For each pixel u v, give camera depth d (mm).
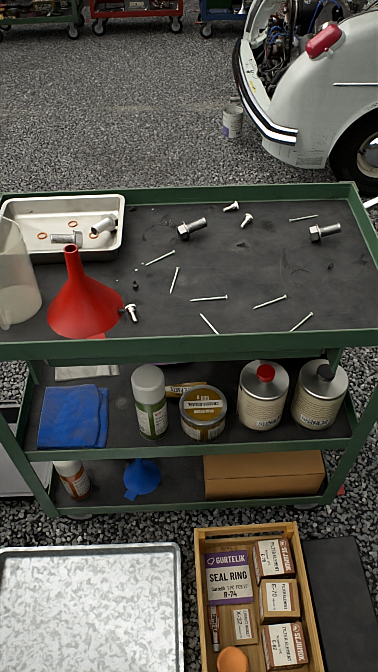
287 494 1311
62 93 3351
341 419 1123
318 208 1054
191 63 3682
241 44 2822
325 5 2224
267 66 2622
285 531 1295
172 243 979
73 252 753
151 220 1029
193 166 2706
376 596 1301
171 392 1152
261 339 781
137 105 3222
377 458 1566
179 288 895
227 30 4182
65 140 2920
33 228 1010
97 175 2656
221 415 1043
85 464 1390
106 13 3933
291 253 957
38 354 785
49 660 1203
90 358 862
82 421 1119
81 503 1316
